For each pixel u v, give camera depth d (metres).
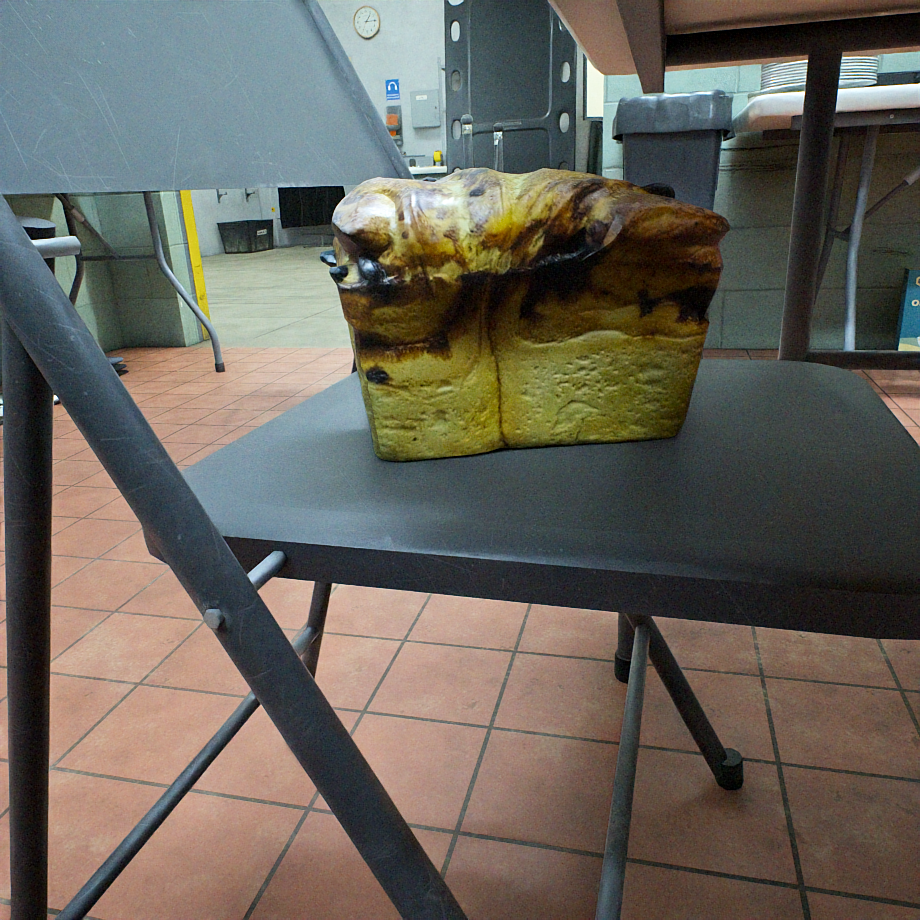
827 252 2.293
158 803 0.581
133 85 0.391
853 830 0.709
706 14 0.615
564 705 0.897
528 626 1.060
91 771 0.828
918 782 0.760
